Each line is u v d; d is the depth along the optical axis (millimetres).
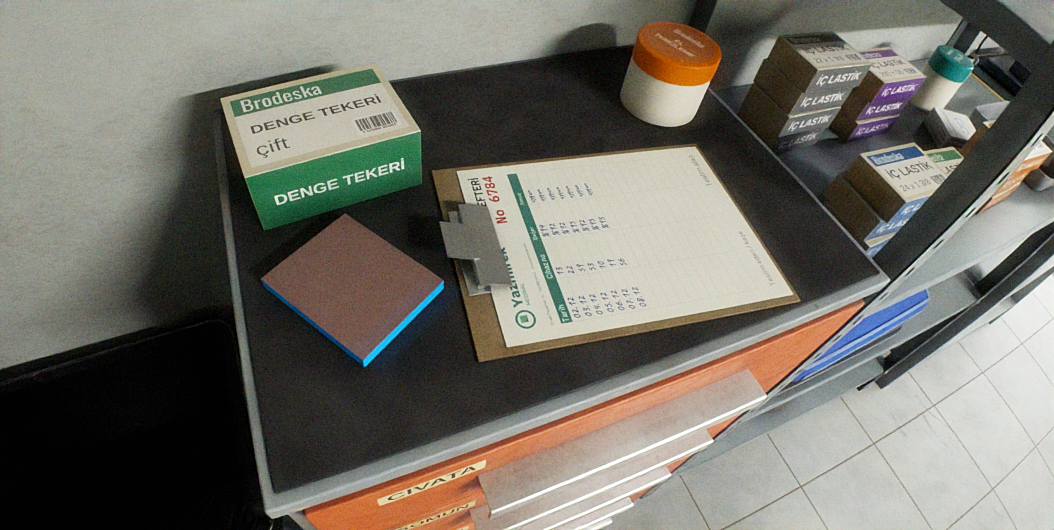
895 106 834
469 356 437
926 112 946
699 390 527
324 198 505
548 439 455
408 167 527
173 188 665
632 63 631
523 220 528
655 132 639
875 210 638
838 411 1500
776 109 761
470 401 414
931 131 899
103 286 740
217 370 931
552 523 695
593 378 434
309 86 527
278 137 478
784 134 773
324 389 410
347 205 526
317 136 482
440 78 670
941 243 531
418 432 396
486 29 663
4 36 451
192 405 972
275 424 390
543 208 541
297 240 496
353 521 433
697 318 475
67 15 465
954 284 1177
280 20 558
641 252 515
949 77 883
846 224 679
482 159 584
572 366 440
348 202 523
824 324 535
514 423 409
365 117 504
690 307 480
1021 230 769
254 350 425
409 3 599
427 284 462
